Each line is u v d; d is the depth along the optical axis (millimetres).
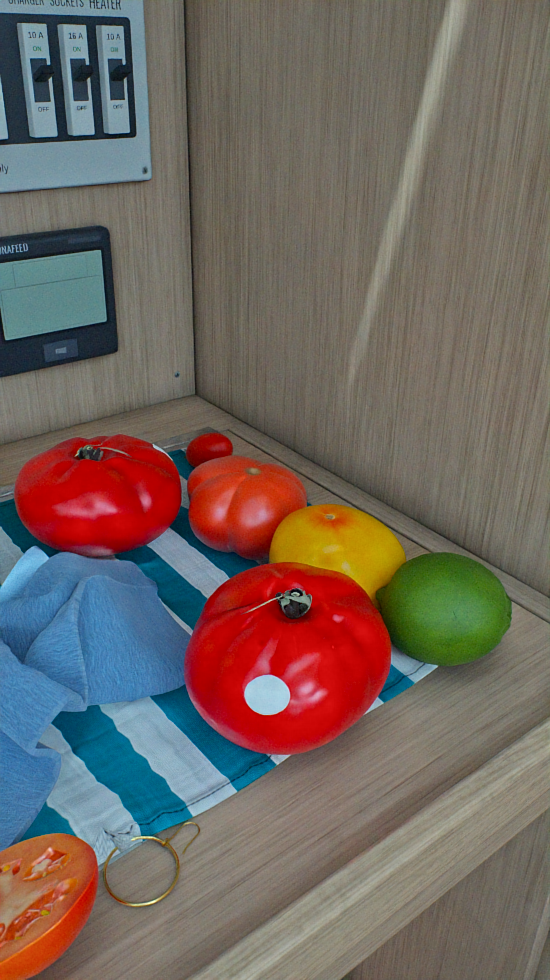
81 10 582
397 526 588
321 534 461
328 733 368
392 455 599
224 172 661
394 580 445
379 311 567
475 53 450
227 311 715
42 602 427
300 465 669
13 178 600
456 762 397
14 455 674
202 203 698
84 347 684
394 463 600
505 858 598
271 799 376
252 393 721
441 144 485
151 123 659
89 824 351
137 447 540
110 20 597
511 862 594
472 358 513
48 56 573
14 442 695
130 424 732
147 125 647
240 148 636
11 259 616
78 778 381
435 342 534
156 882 338
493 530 541
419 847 333
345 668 371
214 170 671
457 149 477
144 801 365
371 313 573
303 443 682
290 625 380
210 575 528
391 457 600
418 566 441
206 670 375
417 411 565
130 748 399
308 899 311
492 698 436
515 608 506
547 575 516
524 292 469
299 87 566
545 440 487
